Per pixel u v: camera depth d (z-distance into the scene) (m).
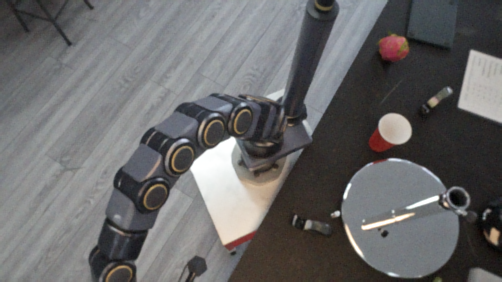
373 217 0.811
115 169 1.628
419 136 0.918
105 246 0.391
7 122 1.697
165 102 1.753
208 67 1.828
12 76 1.785
